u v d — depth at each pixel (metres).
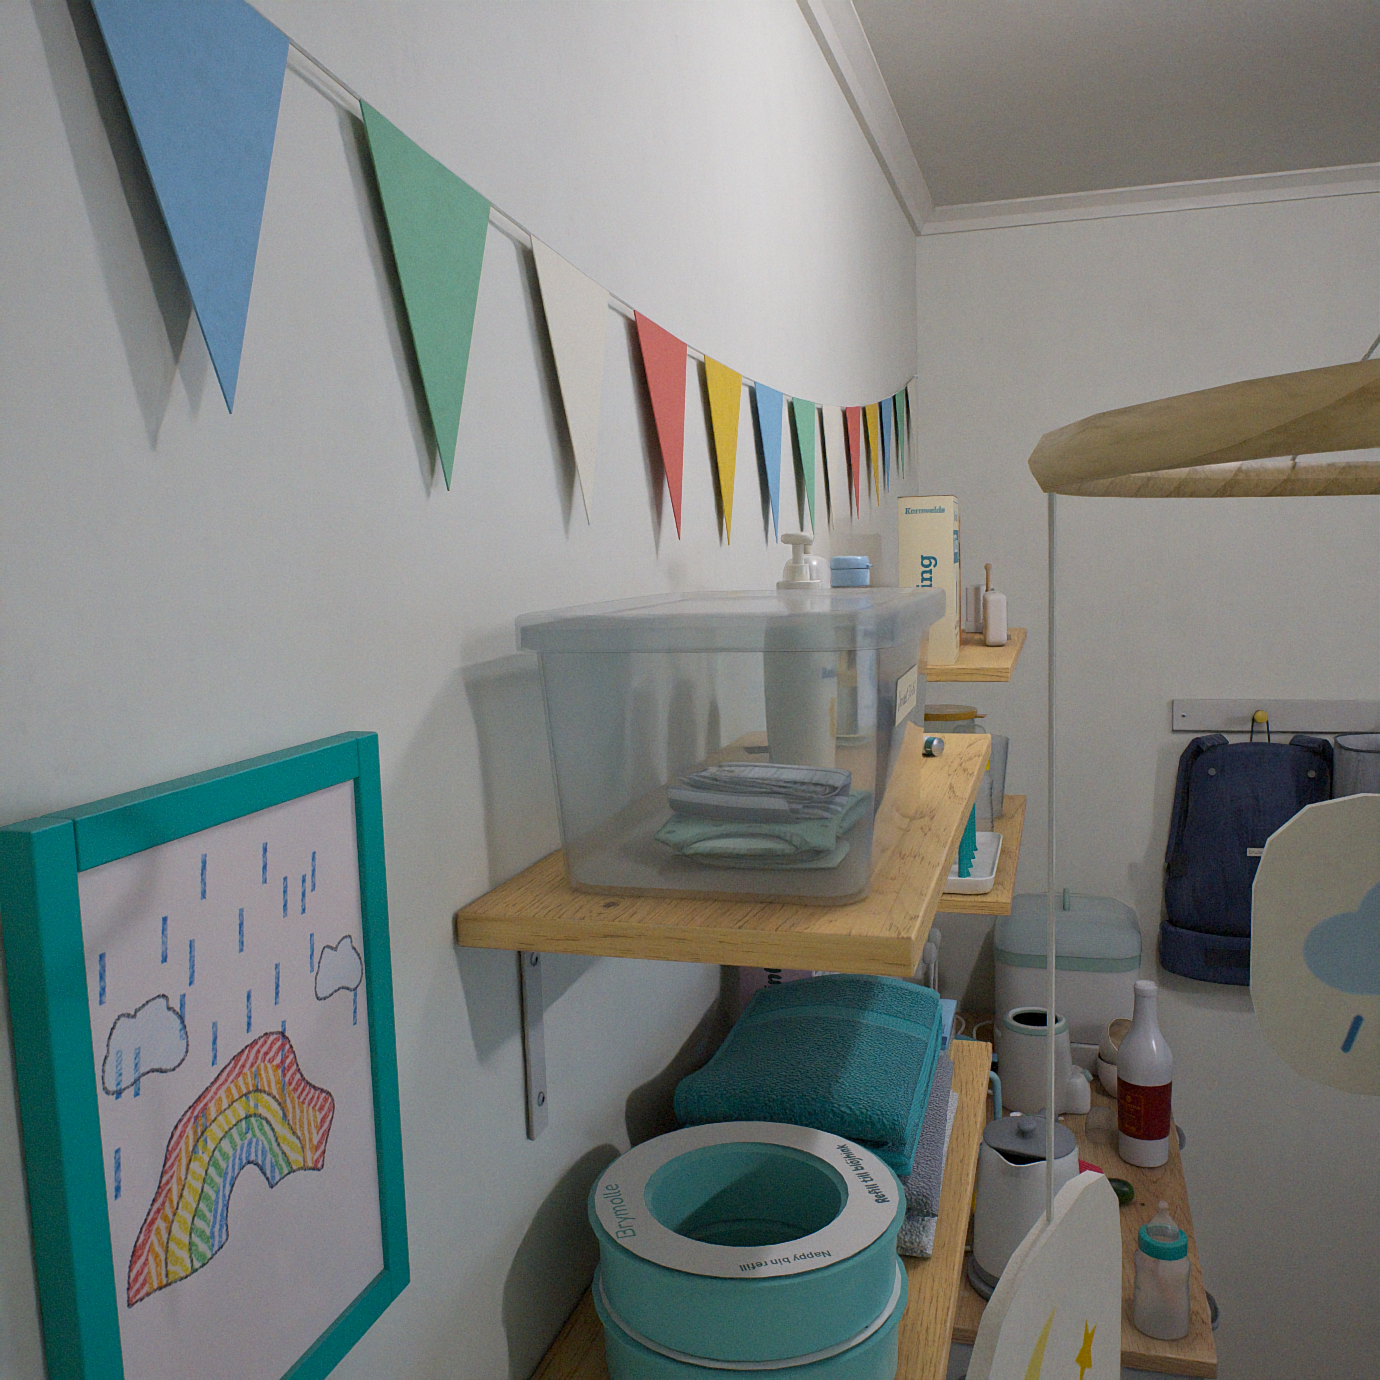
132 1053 0.376
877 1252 0.628
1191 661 2.379
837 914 0.573
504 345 0.652
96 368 0.377
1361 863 0.279
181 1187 0.398
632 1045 0.849
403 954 0.554
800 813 0.679
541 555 0.699
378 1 0.530
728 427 1.058
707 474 1.022
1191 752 2.346
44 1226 0.350
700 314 1.001
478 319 0.623
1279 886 0.285
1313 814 0.281
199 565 0.423
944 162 2.093
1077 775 2.465
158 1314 0.387
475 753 0.622
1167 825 2.428
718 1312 0.610
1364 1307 2.430
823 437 1.509
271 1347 0.443
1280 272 2.255
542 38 0.697
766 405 1.190
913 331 2.396
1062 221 2.343
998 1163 1.571
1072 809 2.476
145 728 0.398
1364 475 0.260
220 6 0.419
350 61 0.510
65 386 0.365
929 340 2.446
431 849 0.579
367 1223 0.505
